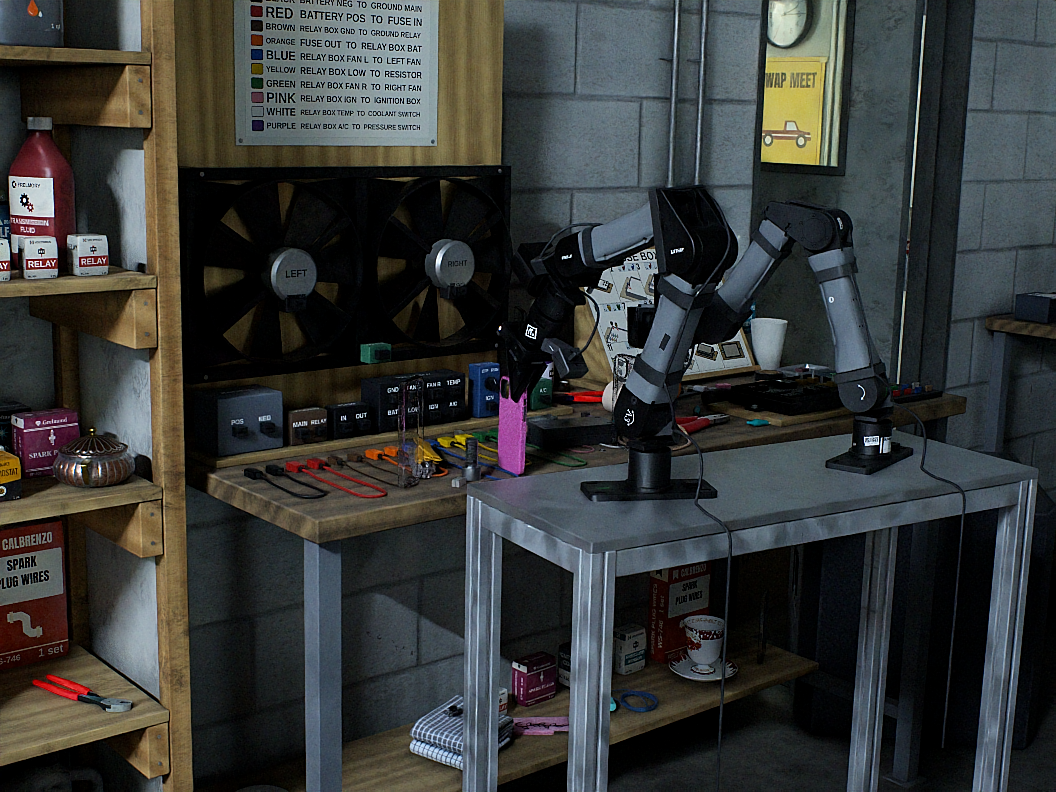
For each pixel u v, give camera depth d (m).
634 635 3.270
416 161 2.705
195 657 2.728
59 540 2.389
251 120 2.466
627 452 2.447
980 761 2.363
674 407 2.037
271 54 2.470
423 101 2.690
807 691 3.430
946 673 3.350
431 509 2.129
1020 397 4.505
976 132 4.110
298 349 2.606
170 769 2.248
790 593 3.874
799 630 3.462
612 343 2.985
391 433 2.493
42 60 1.932
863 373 2.237
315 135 2.552
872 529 2.087
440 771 2.773
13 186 2.103
